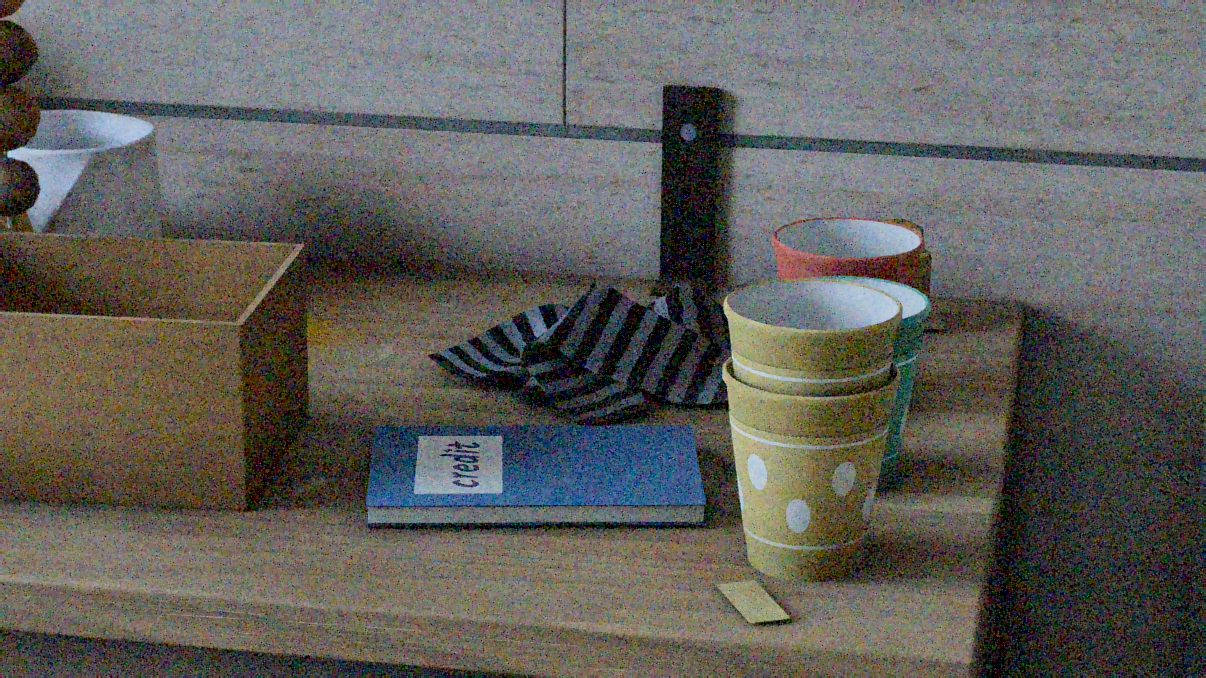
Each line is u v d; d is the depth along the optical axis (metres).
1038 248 1.494
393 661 1.105
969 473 1.250
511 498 1.184
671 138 1.506
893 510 1.206
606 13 1.498
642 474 1.214
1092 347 1.505
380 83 1.534
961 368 1.392
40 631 1.131
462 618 1.094
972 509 1.208
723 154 1.510
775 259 1.523
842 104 1.489
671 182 1.514
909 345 1.203
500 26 1.511
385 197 1.554
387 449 1.240
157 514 1.193
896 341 1.195
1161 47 1.449
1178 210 1.473
